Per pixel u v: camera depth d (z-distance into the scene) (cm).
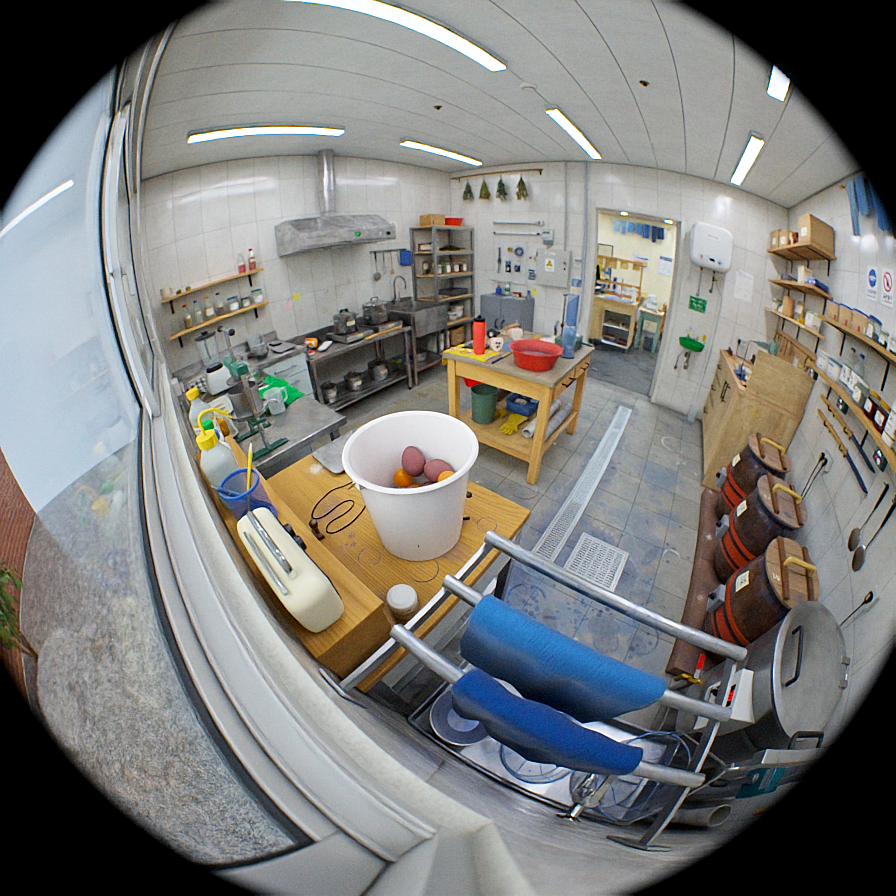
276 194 191.7
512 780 48.5
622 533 169.4
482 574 68.2
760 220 129.3
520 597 142.2
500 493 206.5
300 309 265.1
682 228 197.4
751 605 65.0
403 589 56.9
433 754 33.1
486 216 331.6
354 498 87.1
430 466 73.3
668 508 180.7
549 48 50.5
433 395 329.9
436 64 75.1
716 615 83.7
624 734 54.1
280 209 202.5
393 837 7.1
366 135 172.0
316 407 137.0
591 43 37.4
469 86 100.3
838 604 30.5
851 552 34.9
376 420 71.8
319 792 9.8
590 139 158.7
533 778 48.1
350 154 213.9
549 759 23.0
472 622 36.4
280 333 258.7
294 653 24.0
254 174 165.6
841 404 53.9
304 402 142.1
